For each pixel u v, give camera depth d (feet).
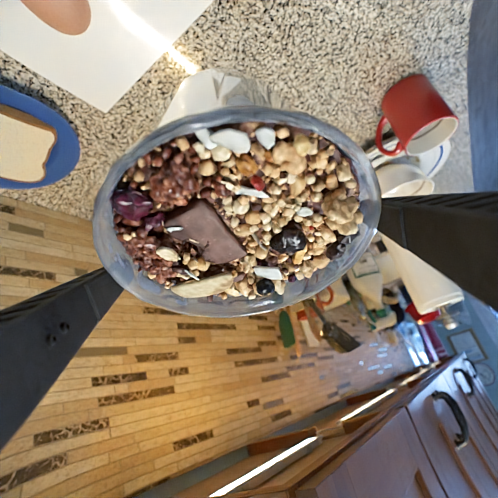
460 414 2.582
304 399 3.124
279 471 1.515
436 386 2.852
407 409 1.868
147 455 1.672
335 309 5.006
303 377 3.292
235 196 0.373
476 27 5.418
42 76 1.228
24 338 0.253
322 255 0.460
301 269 0.463
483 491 2.337
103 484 1.458
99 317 0.359
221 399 2.261
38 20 1.089
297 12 1.272
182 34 1.228
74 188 1.777
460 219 0.236
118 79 1.310
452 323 2.606
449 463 2.138
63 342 0.296
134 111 1.463
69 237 1.881
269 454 2.090
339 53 1.483
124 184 0.345
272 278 0.459
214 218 0.372
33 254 1.668
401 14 1.406
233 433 2.211
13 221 1.660
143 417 1.749
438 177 2.827
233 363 2.529
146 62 1.281
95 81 1.291
